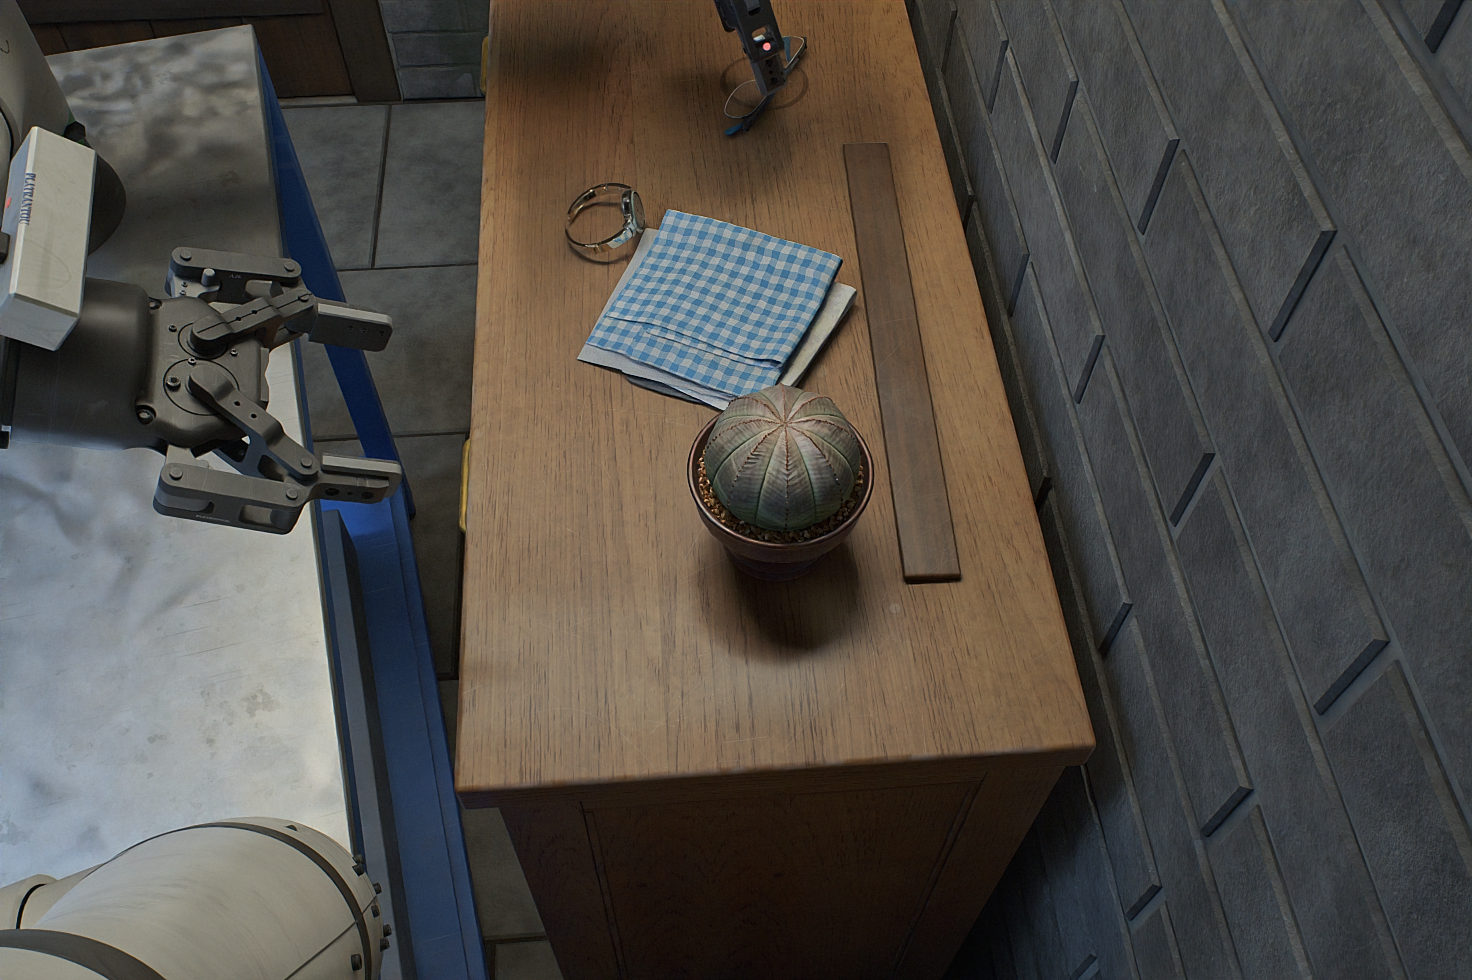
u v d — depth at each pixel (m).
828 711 0.736
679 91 1.050
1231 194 0.590
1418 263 0.449
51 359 0.523
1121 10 0.716
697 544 0.800
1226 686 0.627
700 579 0.785
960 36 1.067
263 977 0.391
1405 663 0.480
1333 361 0.510
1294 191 0.533
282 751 0.831
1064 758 0.737
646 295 0.904
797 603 0.777
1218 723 0.636
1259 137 0.560
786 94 1.050
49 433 0.540
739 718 0.733
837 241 0.954
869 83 1.059
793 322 0.876
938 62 1.162
